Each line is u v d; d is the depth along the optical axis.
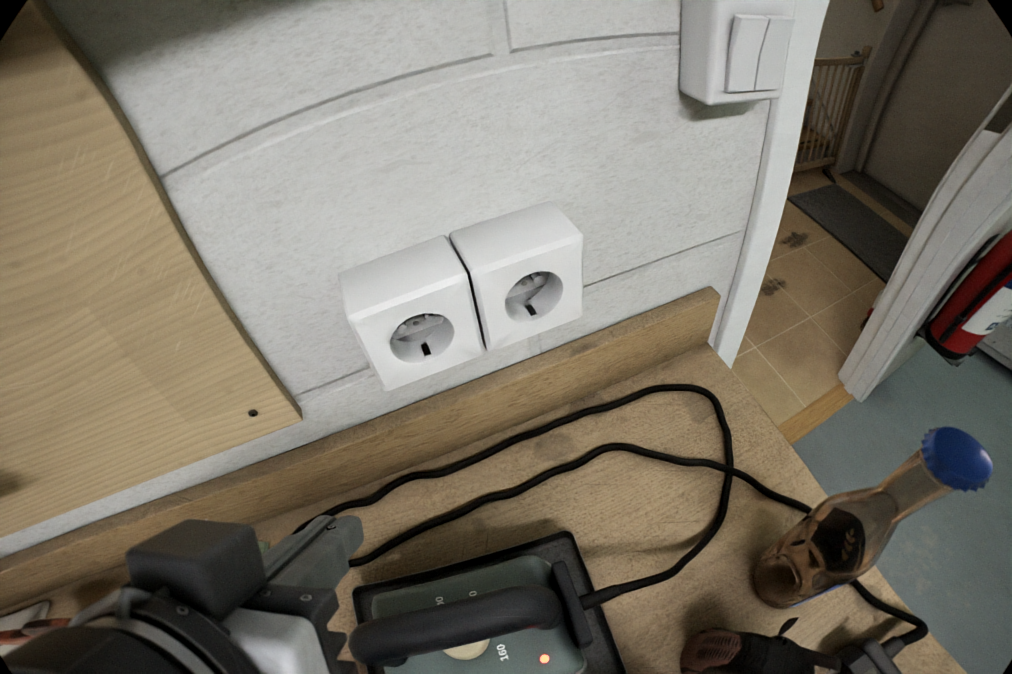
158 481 0.345
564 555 0.355
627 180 0.326
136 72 0.156
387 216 0.277
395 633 0.217
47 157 0.152
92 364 0.230
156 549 0.100
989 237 0.872
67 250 0.181
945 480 0.143
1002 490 1.036
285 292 0.283
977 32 1.489
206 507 0.362
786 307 1.655
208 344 0.266
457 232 0.301
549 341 0.420
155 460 0.309
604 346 0.419
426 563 0.374
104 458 0.283
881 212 2.027
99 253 0.191
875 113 1.993
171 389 0.274
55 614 0.342
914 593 0.912
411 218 0.284
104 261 0.195
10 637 0.273
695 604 0.322
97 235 0.185
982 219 0.761
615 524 0.379
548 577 0.303
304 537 0.203
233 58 0.174
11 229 0.162
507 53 0.231
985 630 0.835
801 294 1.691
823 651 0.271
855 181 2.243
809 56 0.278
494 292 0.290
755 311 1.661
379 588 0.347
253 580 0.121
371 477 0.423
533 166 0.291
